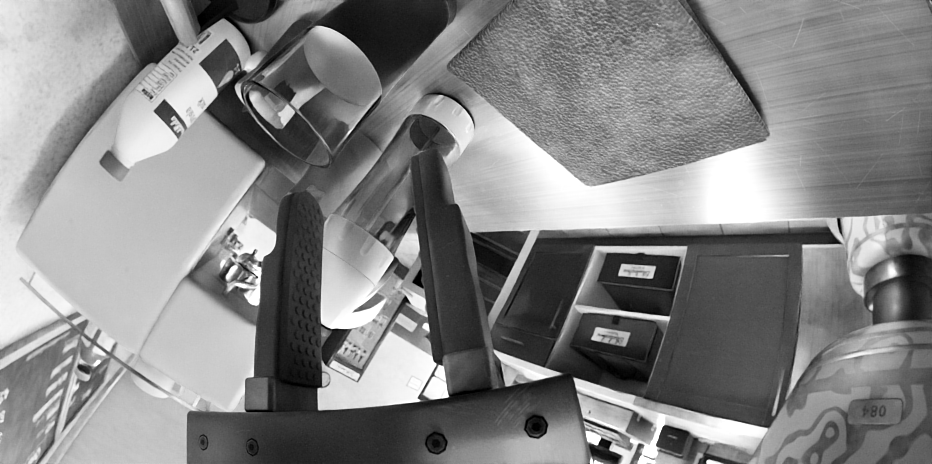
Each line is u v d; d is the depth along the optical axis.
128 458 1.374
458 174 0.407
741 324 1.050
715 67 0.141
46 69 0.228
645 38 0.153
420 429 0.066
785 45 0.113
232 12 0.315
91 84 0.342
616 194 0.290
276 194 0.540
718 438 1.015
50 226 0.310
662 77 0.166
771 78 0.132
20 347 0.387
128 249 0.390
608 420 1.311
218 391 0.456
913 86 0.069
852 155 0.123
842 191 0.143
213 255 0.764
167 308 0.424
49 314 0.536
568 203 0.341
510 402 0.065
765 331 0.956
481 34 0.214
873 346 0.179
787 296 0.945
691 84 0.158
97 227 0.360
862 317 0.660
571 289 1.838
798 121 0.137
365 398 5.533
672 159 0.211
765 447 0.260
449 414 0.066
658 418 1.183
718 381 0.996
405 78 0.306
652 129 0.200
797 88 0.125
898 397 0.126
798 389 0.258
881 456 0.116
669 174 0.236
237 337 0.484
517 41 0.203
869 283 0.257
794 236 1.081
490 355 0.082
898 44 0.065
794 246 1.012
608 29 0.161
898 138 0.092
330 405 5.175
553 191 0.338
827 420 0.193
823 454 0.178
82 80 0.314
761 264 1.107
